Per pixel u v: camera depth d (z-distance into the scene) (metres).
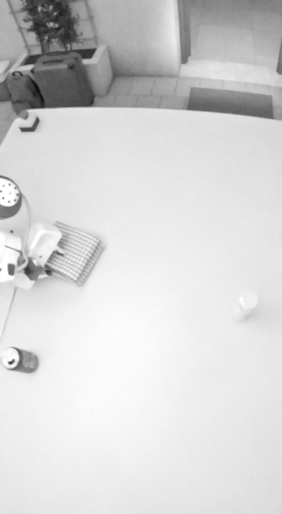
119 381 0.823
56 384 0.835
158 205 1.024
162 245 0.967
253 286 0.884
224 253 0.934
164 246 0.965
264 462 0.688
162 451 0.736
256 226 0.957
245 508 0.638
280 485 0.652
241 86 2.496
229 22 2.999
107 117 1.218
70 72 2.107
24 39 2.377
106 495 0.695
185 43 2.484
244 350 0.818
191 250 0.950
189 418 0.764
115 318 0.894
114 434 0.766
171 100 2.495
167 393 0.797
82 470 0.731
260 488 0.658
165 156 1.102
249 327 0.840
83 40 2.355
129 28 2.232
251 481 0.671
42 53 2.433
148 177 1.073
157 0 1.946
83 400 0.811
